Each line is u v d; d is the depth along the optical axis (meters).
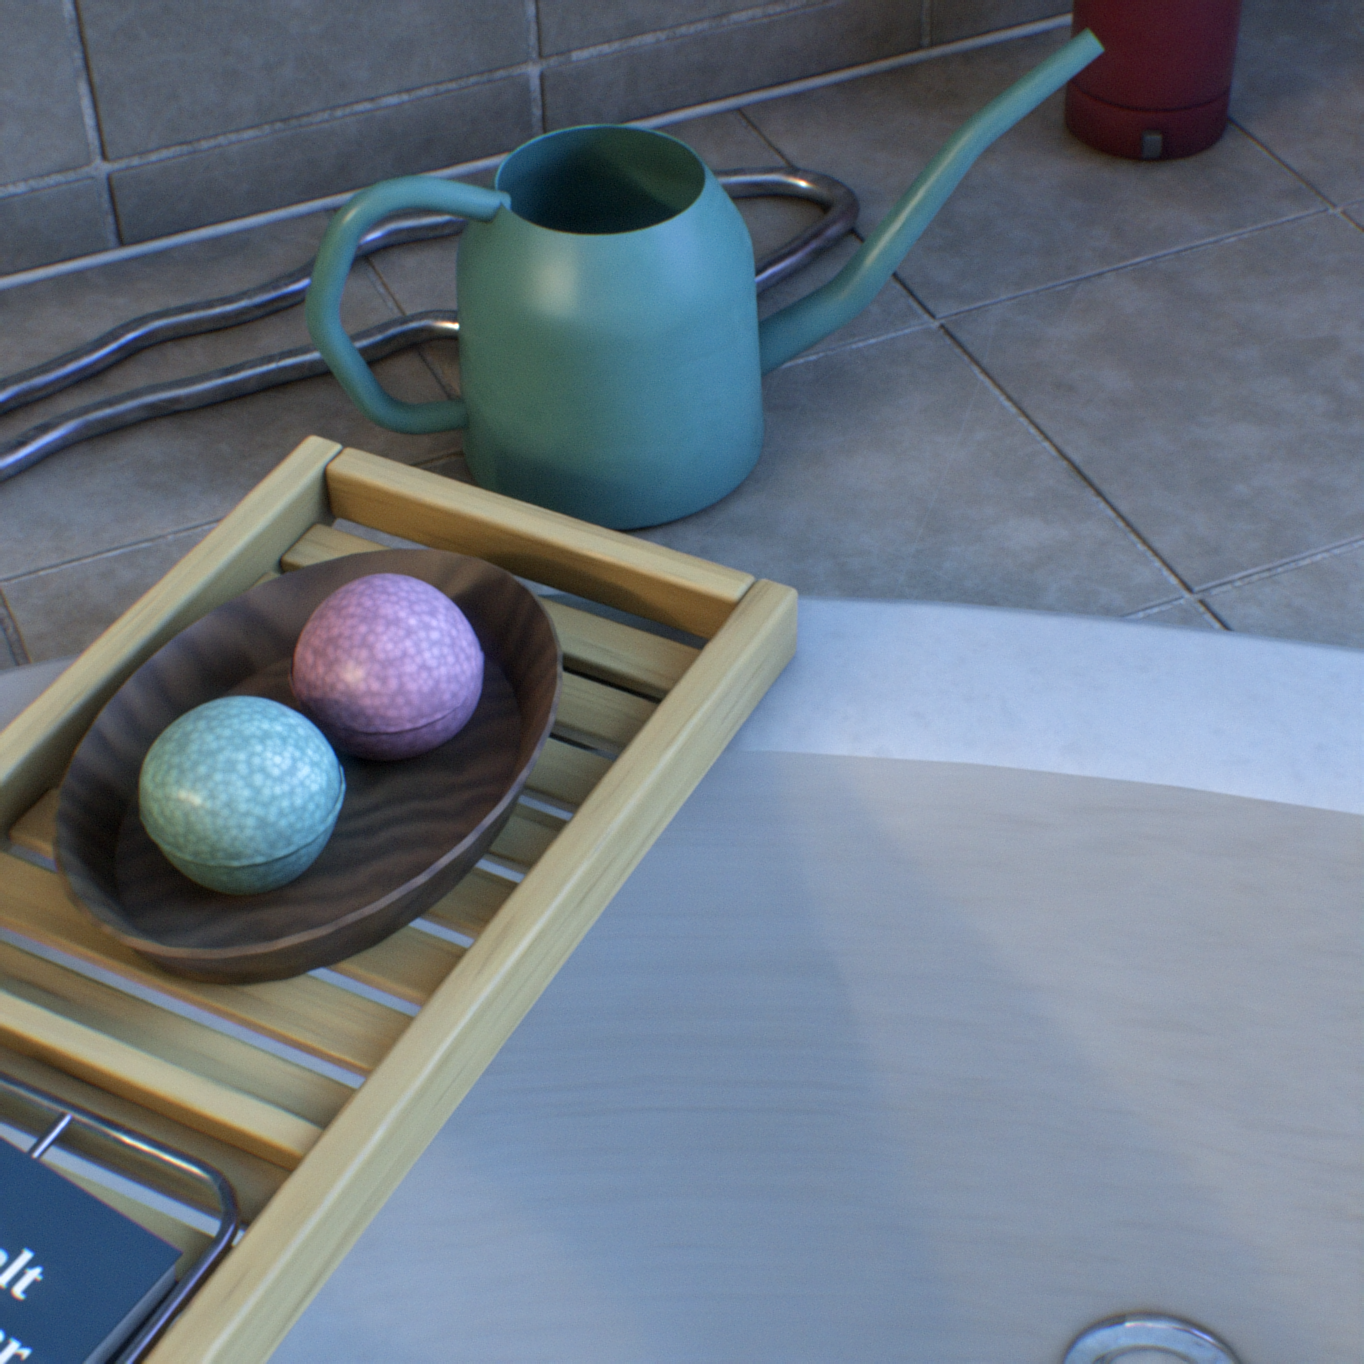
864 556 1.048
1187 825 0.896
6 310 1.189
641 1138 1.009
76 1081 0.783
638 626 0.949
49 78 1.153
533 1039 0.978
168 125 1.190
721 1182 1.021
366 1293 1.035
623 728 0.892
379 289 1.199
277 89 1.201
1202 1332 1.027
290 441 1.112
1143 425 1.107
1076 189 1.244
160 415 1.125
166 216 1.217
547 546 0.940
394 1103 0.751
